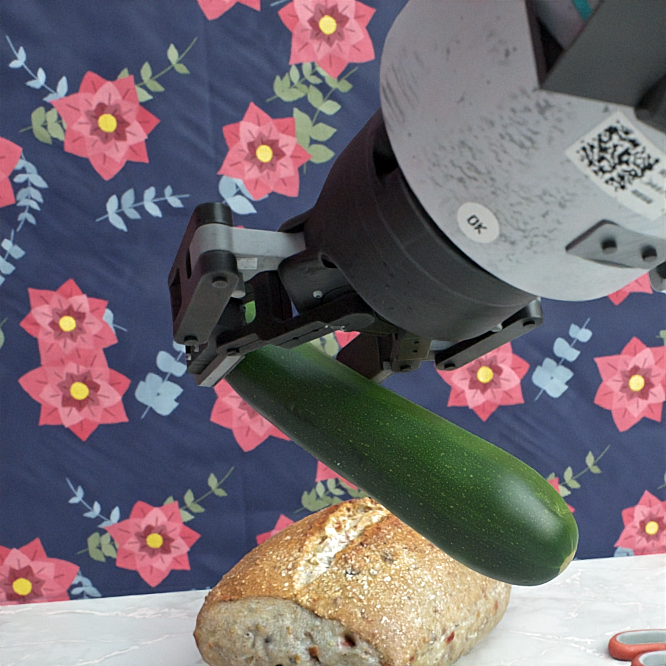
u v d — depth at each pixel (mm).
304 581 607
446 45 233
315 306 349
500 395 837
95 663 683
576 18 204
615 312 838
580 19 203
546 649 695
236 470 809
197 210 316
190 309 335
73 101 712
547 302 824
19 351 751
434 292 298
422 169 252
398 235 287
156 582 821
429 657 603
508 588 709
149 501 801
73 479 784
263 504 821
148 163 734
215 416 794
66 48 703
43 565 798
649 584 827
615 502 886
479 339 400
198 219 316
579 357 843
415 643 590
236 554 828
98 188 731
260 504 821
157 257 752
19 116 708
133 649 707
